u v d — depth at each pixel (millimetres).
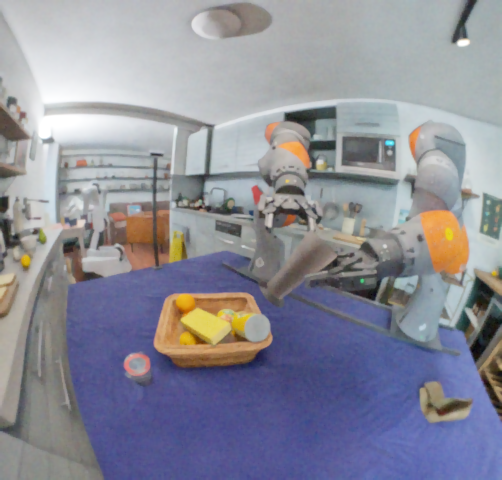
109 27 336
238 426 271
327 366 448
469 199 755
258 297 847
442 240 195
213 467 156
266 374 431
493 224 535
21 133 399
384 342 510
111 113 1704
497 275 494
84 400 205
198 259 1269
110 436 150
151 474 101
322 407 311
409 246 221
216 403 330
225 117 2506
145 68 1041
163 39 692
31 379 116
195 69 1220
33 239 507
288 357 495
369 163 1234
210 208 3074
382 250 240
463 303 845
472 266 784
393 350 458
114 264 1892
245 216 2223
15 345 104
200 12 459
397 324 563
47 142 1209
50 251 615
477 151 534
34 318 281
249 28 671
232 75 1360
